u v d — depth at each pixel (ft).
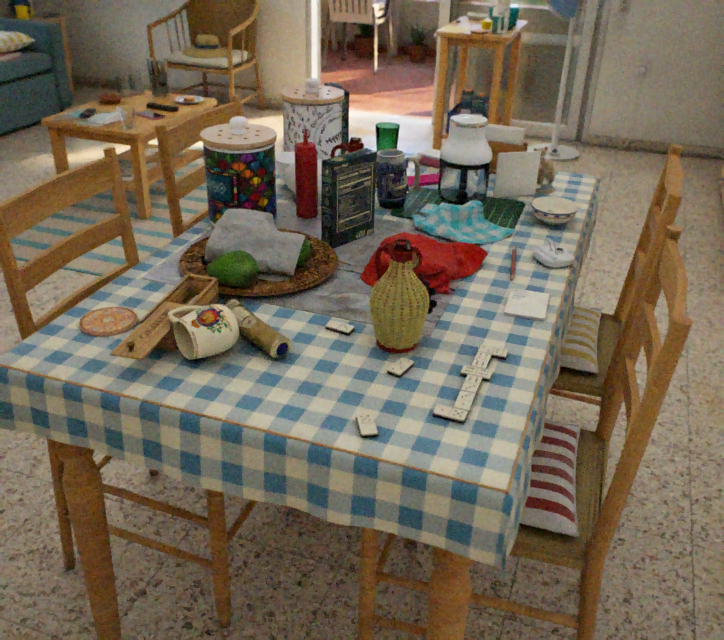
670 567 6.299
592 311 6.780
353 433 3.693
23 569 6.125
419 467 3.489
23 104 16.414
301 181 5.924
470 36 14.313
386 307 4.185
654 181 14.754
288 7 17.740
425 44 24.473
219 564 5.347
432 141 16.803
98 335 4.426
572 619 4.617
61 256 5.371
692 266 11.409
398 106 19.442
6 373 4.134
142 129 11.908
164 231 12.063
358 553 6.334
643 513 6.834
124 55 19.757
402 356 4.313
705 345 9.412
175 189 6.493
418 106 19.493
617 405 5.172
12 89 16.065
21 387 4.138
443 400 3.950
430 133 17.353
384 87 21.284
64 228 12.064
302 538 6.463
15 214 4.907
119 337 4.424
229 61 16.550
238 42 18.322
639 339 4.917
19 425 4.260
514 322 4.688
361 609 5.009
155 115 12.526
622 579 6.174
